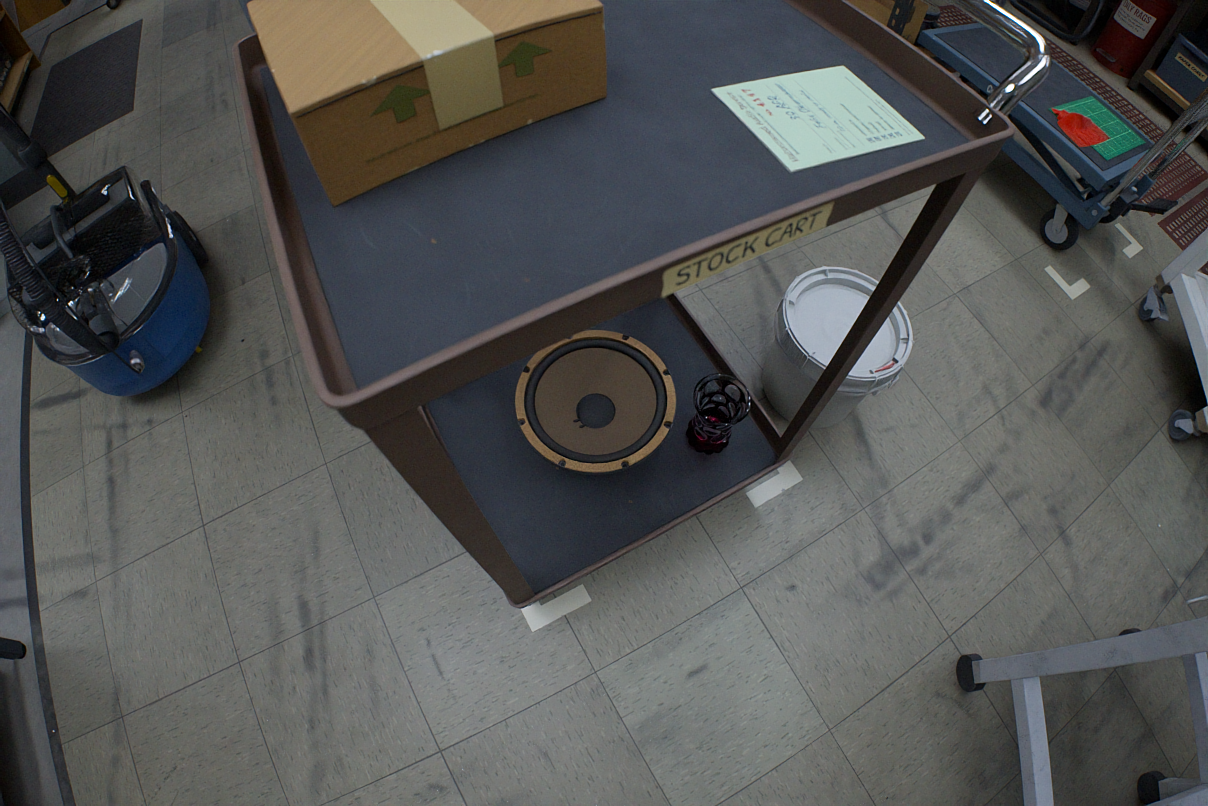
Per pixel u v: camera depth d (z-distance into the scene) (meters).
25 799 0.792
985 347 1.278
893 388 1.224
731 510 1.103
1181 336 1.319
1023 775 0.715
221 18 2.093
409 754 0.902
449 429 1.018
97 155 1.667
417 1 0.348
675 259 0.301
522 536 0.935
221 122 1.692
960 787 0.860
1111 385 1.237
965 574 1.038
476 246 0.345
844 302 1.055
